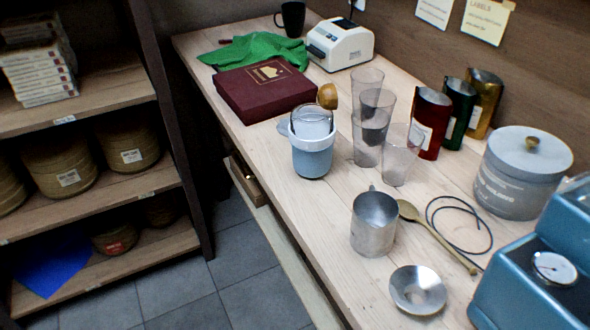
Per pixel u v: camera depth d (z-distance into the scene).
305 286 1.396
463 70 1.029
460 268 0.699
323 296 1.364
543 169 0.696
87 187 1.399
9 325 1.462
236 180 1.822
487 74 0.924
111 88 1.225
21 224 1.298
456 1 0.981
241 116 1.029
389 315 0.638
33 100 1.148
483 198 0.792
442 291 0.626
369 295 0.666
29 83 1.118
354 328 0.655
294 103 1.075
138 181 1.437
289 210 0.817
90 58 1.391
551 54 0.809
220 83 1.115
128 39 1.474
